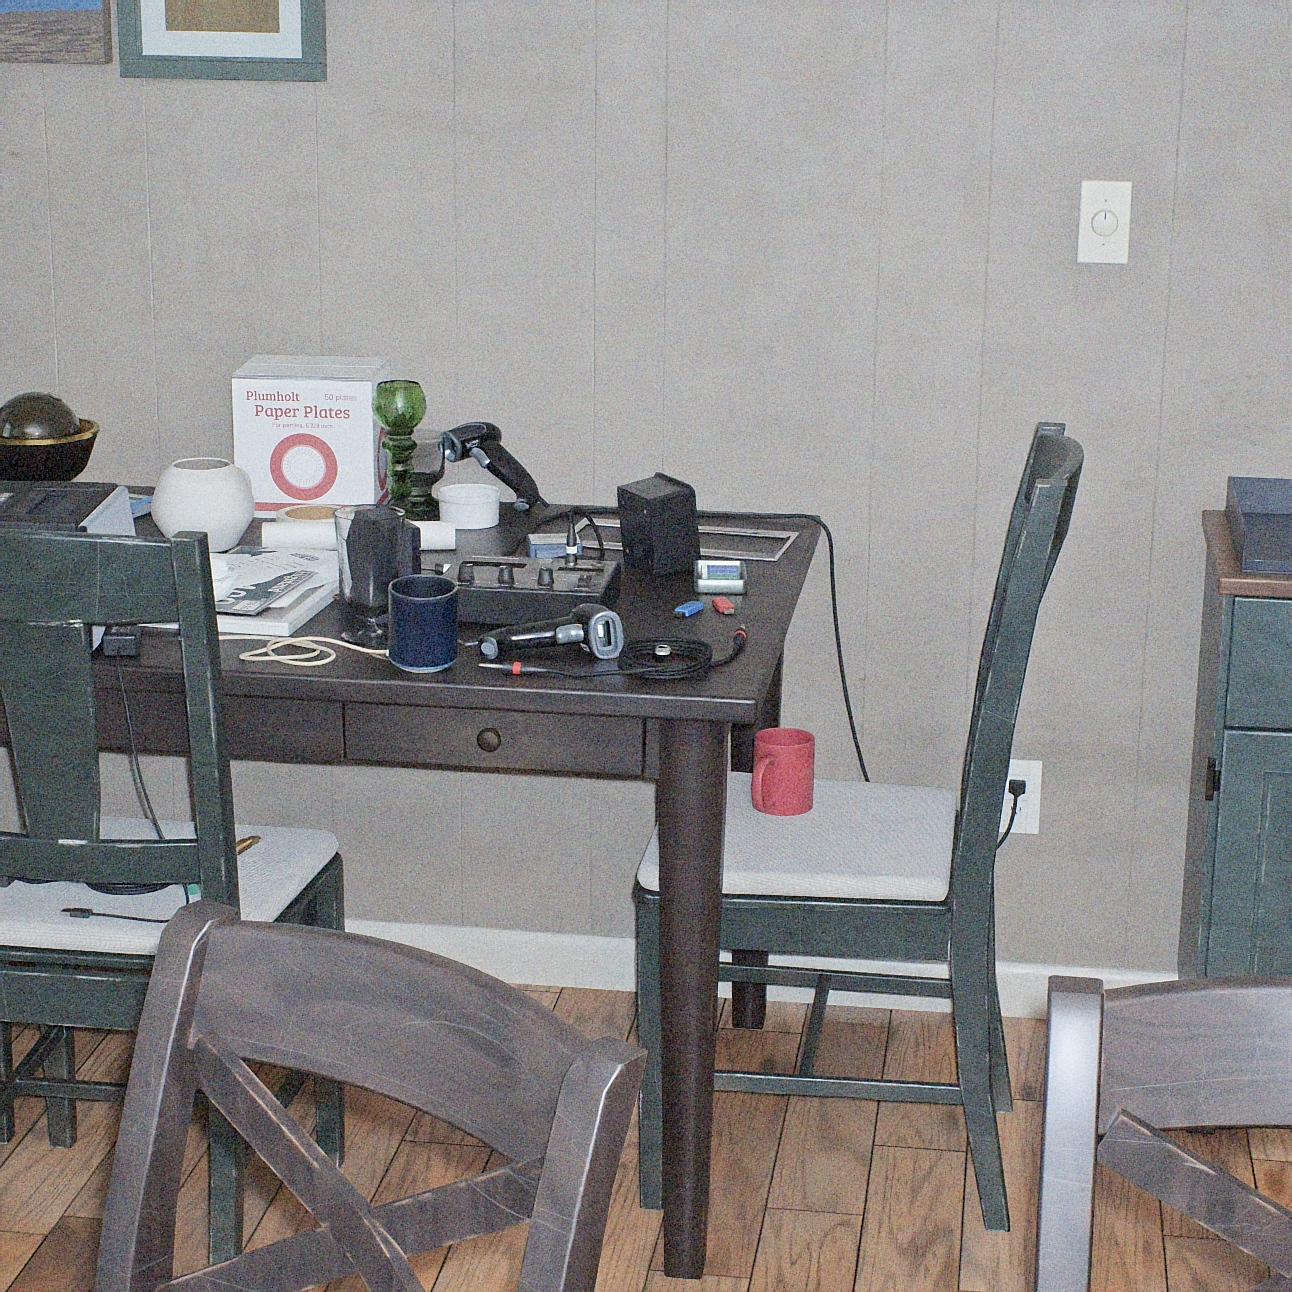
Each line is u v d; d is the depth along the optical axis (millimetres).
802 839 3445
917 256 3781
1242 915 3573
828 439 3871
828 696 3978
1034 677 3925
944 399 3831
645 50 3755
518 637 3164
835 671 3966
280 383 3769
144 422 4011
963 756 3975
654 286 3845
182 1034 1747
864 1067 3886
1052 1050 1640
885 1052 3943
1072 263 3753
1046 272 3761
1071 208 3732
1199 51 3650
